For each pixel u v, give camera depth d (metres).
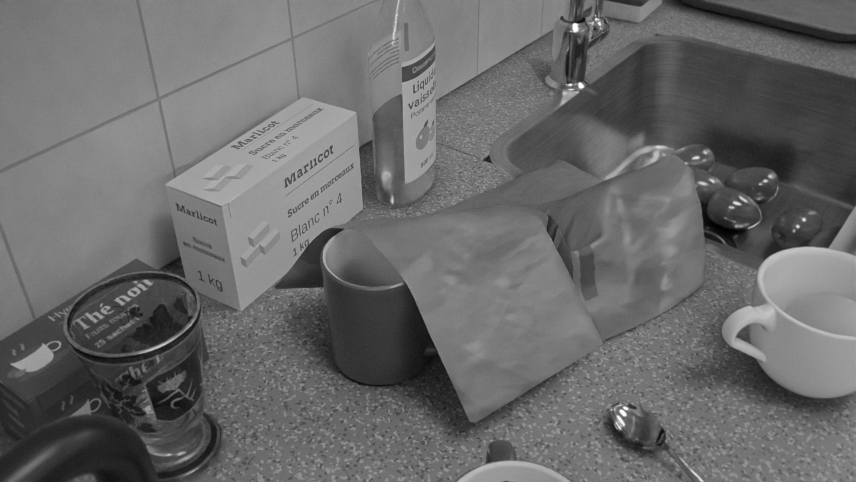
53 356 0.553
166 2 0.643
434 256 0.587
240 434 0.587
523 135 0.928
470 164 0.876
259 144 0.706
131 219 0.692
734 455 0.565
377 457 0.569
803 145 1.083
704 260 0.704
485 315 0.576
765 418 0.591
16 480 0.305
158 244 0.725
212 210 0.641
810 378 0.567
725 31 1.152
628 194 0.708
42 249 0.634
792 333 0.556
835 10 1.202
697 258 0.700
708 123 1.152
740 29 1.157
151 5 0.634
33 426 0.541
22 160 0.594
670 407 0.601
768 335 0.576
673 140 1.194
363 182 0.851
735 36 1.138
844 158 1.058
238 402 0.611
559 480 0.436
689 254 0.698
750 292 0.703
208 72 0.701
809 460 0.560
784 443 0.573
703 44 1.114
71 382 0.543
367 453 0.572
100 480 0.347
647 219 0.705
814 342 0.548
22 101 0.578
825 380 0.564
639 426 0.583
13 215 0.604
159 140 0.686
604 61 1.077
